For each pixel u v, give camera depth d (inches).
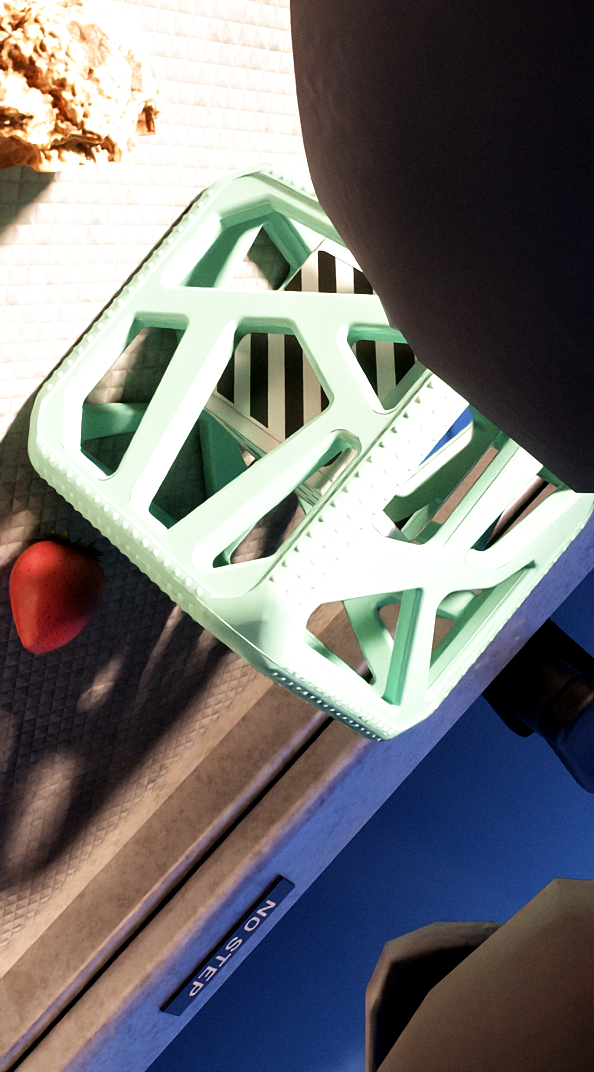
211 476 11.93
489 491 9.30
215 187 9.91
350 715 9.65
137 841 15.16
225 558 12.48
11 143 7.47
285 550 8.14
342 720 9.76
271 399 9.43
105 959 14.67
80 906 15.00
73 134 7.33
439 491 10.12
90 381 9.87
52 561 10.44
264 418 9.38
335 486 8.17
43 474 9.60
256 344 9.73
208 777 15.25
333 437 8.37
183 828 15.02
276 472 8.45
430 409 8.08
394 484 8.13
